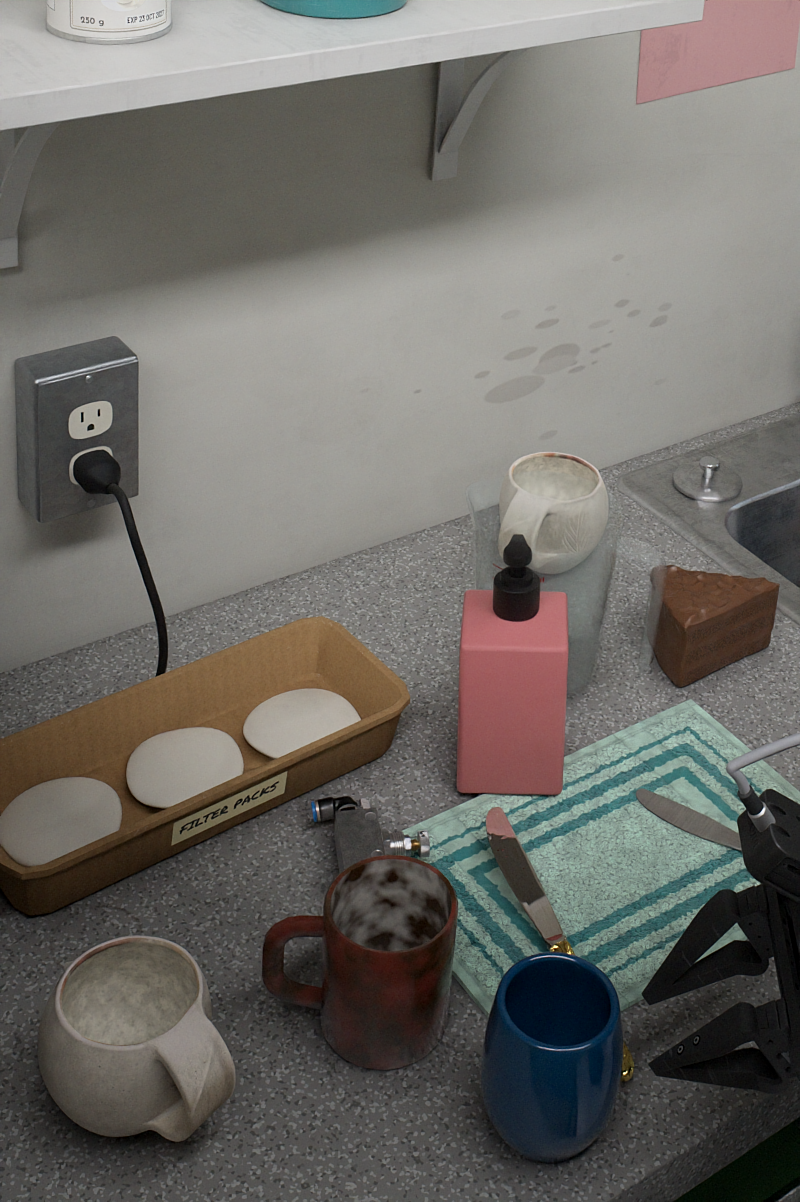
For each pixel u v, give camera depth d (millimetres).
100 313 1364
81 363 1330
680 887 1250
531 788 1316
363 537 1608
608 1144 1060
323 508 1568
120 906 1198
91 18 1126
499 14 1262
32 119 1049
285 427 1512
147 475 1440
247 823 1279
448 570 1585
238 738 1355
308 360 1503
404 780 1333
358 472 1579
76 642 1452
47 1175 1012
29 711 1369
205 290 1416
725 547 1651
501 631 1295
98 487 1322
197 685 1361
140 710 1332
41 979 1137
